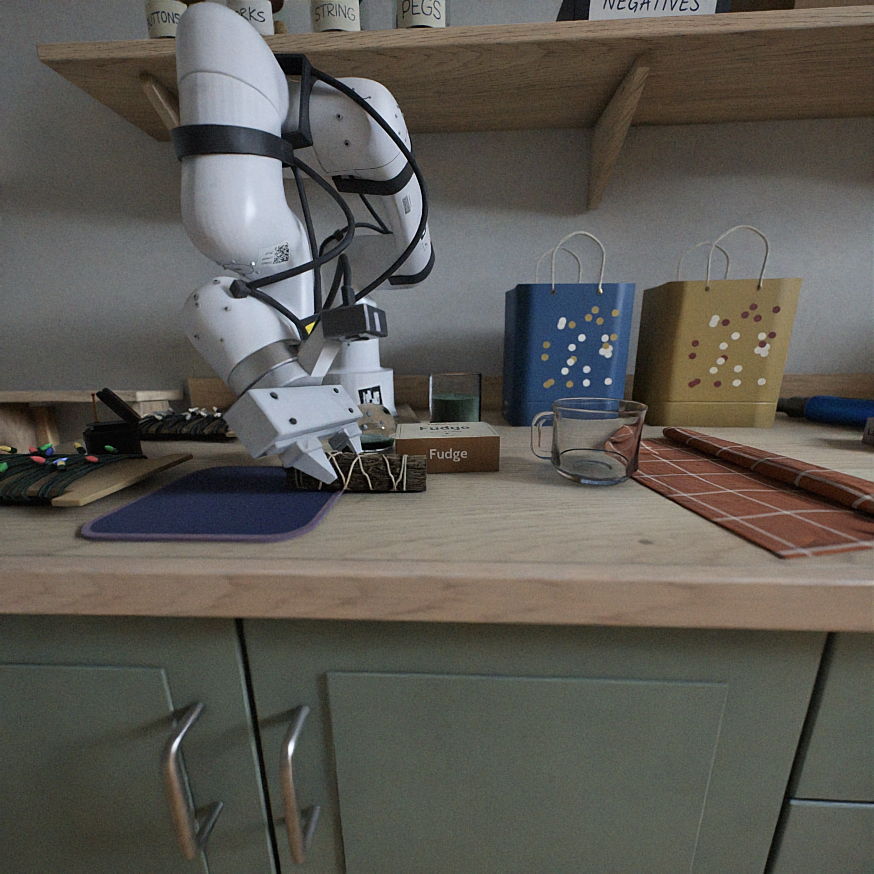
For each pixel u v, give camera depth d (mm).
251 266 352
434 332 773
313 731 289
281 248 357
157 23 541
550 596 228
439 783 293
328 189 361
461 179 705
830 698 263
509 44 485
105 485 329
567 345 598
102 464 355
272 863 327
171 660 279
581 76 545
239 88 310
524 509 316
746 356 580
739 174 686
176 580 236
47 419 816
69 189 738
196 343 331
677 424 615
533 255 731
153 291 777
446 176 705
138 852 326
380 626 264
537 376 609
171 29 542
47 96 702
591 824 297
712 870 307
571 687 267
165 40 497
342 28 534
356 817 306
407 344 781
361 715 281
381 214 725
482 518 300
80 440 564
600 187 656
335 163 410
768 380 584
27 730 298
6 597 244
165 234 750
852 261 712
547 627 259
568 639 260
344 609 236
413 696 274
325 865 324
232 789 307
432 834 307
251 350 320
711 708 266
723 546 256
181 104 313
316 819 301
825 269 717
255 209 322
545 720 275
